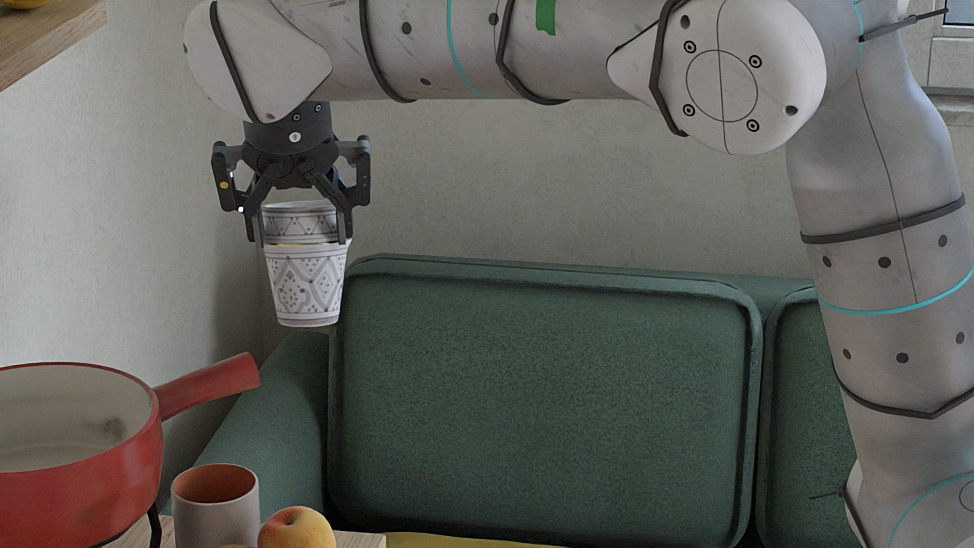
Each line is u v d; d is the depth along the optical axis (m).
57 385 1.563
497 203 2.577
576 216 2.563
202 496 1.648
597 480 2.279
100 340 2.062
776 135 1.002
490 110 2.524
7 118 1.775
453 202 2.588
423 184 2.586
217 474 1.643
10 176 1.791
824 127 1.083
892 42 1.073
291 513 1.583
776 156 2.477
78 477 1.383
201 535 1.580
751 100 0.997
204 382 1.523
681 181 2.515
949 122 2.385
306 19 1.180
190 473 1.630
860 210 1.077
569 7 1.056
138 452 1.426
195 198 2.369
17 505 1.373
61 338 1.947
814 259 1.127
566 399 2.252
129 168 2.120
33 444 1.574
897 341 1.114
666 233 2.549
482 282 2.290
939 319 1.108
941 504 1.159
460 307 2.260
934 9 2.401
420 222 2.610
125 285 2.131
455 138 2.550
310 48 1.181
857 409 1.164
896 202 1.072
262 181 1.499
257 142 1.458
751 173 2.492
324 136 1.468
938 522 1.148
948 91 2.450
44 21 1.415
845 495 1.262
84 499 1.391
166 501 2.330
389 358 2.285
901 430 1.146
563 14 1.059
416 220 2.609
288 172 1.501
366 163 1.497
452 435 2.289
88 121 1.984
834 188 1.078
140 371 2.201
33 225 1.854
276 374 2.403
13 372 1.549
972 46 2.399
